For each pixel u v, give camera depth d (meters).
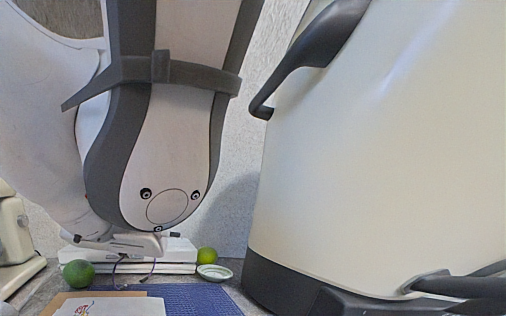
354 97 0.141
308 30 0.142
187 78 0.050
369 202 0.152
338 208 0.174
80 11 0.297
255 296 0.354
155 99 0.057
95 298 0.372
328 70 0.152
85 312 0.328
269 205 0.271
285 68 0.154
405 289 0.176
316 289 0.242
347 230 0.177
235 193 0.521
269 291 0.316
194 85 0.052
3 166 0.109
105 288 0.420
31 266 0.477
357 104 0.141
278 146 0.213
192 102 0.060
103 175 0.091
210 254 0.512
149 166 0.086
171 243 0.497
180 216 0.127
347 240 0.182
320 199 0.187
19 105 0.083
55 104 0.094
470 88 0.121
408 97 0.129
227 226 0.586
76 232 0.224
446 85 0.123
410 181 0.137
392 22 0.132
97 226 0.222
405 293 0.180
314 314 0.248
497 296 0.142
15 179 0.125
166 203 0.109
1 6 0.075
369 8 0.139
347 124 0.145
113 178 0.092
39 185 0.138
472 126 0.124
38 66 0.082
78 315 0.320
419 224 0.146
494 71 0.118
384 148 0.137
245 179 0.492
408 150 0.133
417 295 0.189
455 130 0.125
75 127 0.116
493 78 0.119
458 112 0.124
